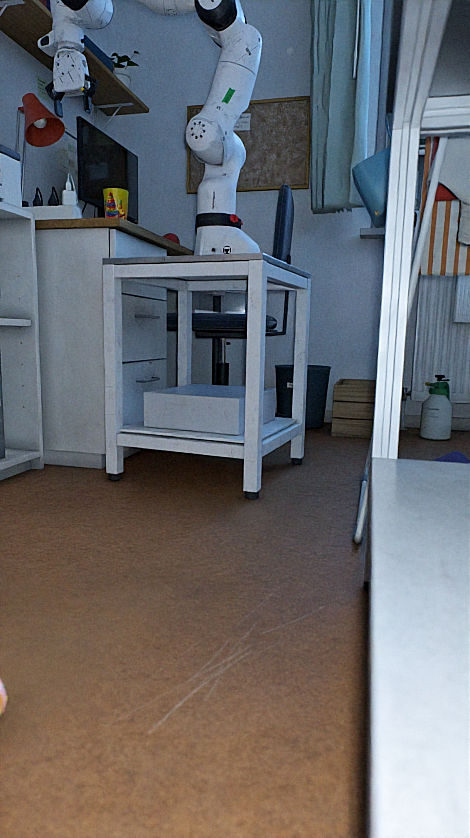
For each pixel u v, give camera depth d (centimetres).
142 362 181.9
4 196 146.2
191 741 58.0
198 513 131.4
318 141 237.4
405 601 40.3
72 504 136.1
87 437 170.3
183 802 50.4
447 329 241.8
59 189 234.0
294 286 163.9
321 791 52.0
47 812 49.1
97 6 154.6
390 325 86.0
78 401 169.2
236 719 61.4
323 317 267.0
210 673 69.6
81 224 159.3
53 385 170.6
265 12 253.2
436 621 37.6
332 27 229.3
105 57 229.3
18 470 163.9
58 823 48.0
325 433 242.9
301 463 183.7
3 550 106.9
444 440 232.3
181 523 124.2
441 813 22.4
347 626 81.6
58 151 231.5
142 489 150.4
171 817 48.8
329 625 81.8
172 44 265.7
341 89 232.3
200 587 93.1
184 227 277.6
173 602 87.8
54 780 52.6
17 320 156.4
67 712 62.0
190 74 265.7
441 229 133.7
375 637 35.5
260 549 110.2
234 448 142.7
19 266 161.0
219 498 143.7
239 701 64.5
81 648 74.5
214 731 59.5
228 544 112.4
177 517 128.2
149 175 278.2
